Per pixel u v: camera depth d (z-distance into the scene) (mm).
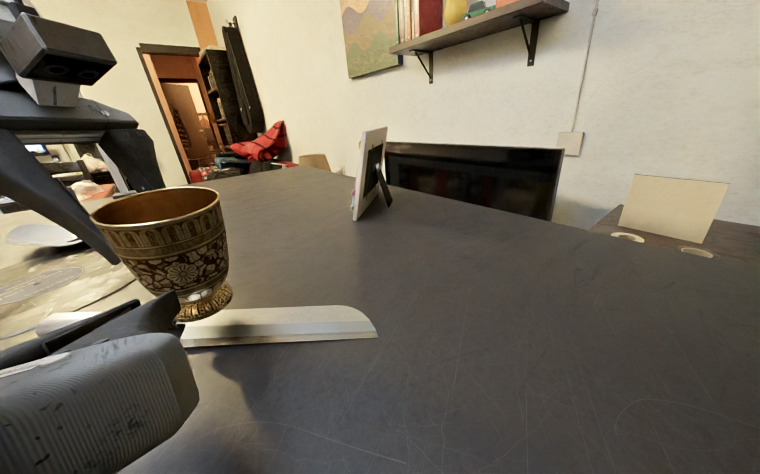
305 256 424
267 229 543
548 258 372
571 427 176
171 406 87
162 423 85
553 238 426
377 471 161
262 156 2602
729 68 581
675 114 661
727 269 323
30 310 333
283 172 1158
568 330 252
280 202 722
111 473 77
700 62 608
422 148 1017
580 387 201
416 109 1301
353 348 248
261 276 376
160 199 251
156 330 139
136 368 81
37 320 314
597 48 734
